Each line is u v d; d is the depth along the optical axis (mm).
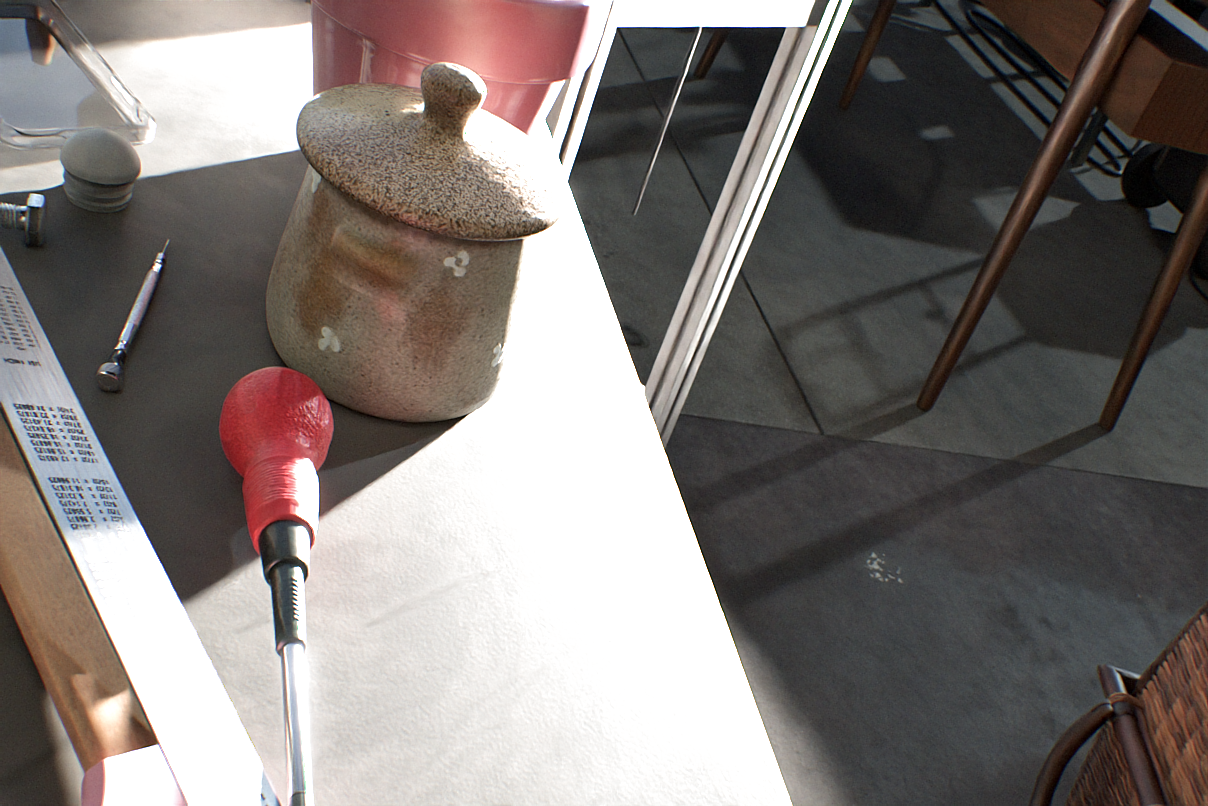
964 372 2415
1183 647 1368
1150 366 2713
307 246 487
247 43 728
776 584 1754
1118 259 3139
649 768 418
